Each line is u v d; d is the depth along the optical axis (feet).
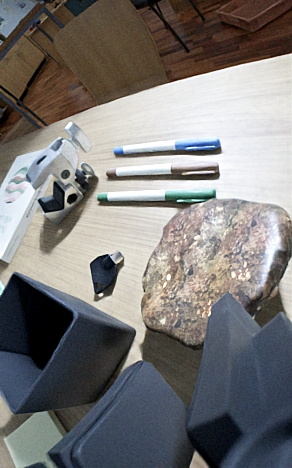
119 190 0.802
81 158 1.116
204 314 0.270
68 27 2.164
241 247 0.256
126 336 0.460
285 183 0.271
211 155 0.502
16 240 1.210
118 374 0.465
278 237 0.187
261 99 0.357
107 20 1.774
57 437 0.443
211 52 2.647
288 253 0.168
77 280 0.773
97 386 0.441
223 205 0.345
